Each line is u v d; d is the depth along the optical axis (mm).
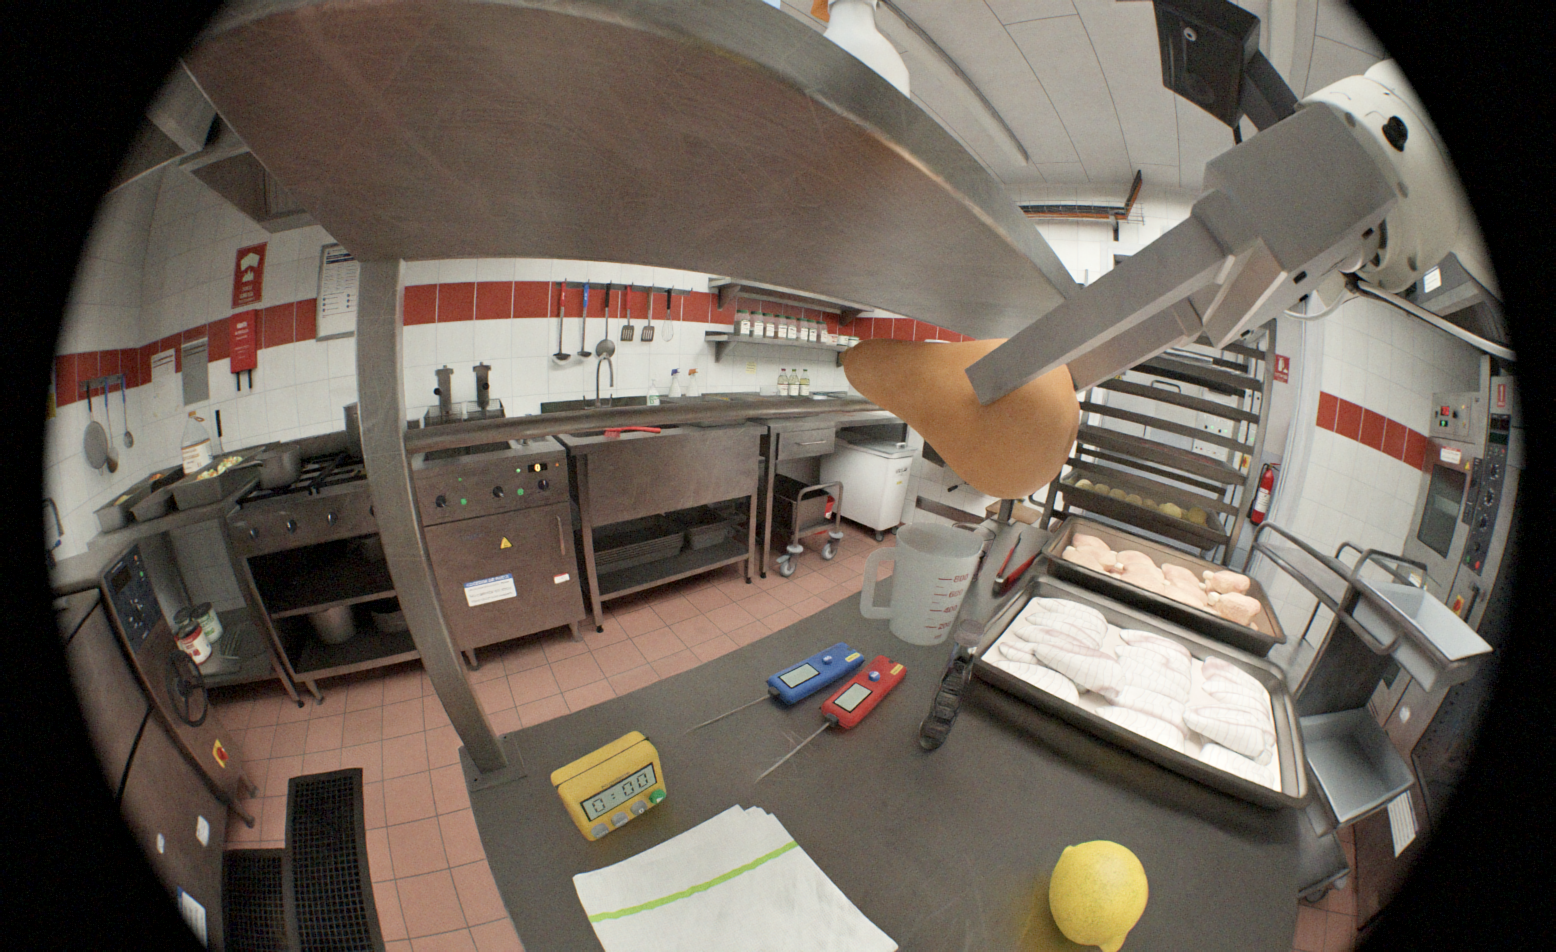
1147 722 314
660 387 2423
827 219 166
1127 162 1334
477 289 1571
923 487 3138
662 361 2384
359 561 1196
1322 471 975
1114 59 682
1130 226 1637
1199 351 2431
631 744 268
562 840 226
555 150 90
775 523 2633
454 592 1231
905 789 310
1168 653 419
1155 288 80
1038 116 1277
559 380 2007
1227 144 730
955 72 1103
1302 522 1099
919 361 170
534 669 1476
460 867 596
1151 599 524
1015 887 195
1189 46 51
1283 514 1204
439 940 355
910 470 3206
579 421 276
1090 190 1748
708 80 65
